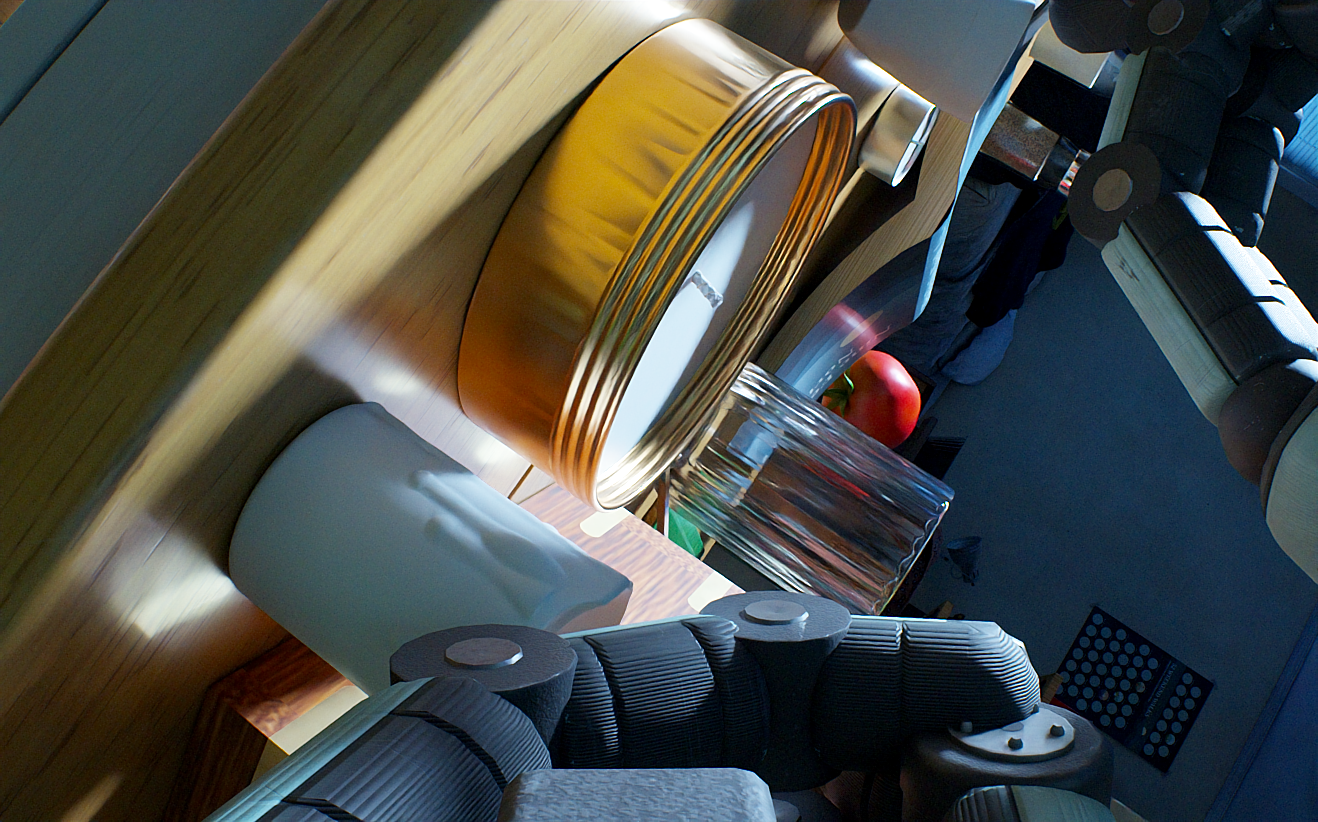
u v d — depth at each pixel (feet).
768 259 0.926
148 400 0.467
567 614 0.545
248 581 0.571
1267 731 14.030
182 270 0.483
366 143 0.496
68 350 0.476
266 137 0.499
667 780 0.187
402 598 0.538
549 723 0.426
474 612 0.534
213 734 0.650
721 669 0.464
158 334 0.475
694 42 0.683
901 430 2.253
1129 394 15.594
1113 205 0.756
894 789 0.482
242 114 0.504
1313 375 0.628
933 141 1.618
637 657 0.457
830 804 0.532
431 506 0.560
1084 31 0.905
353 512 0.552
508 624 0.532
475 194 0.602
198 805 0.670
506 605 0.536
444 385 0.710
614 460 0.862
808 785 0.485
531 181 0.641
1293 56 0.789
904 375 2.252
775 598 0.526
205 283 0.481
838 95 0.698
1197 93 0.746
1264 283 0.682
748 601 0.522
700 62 0.669
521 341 0.662
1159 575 14.860
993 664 0.469
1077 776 0.425
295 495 0.555
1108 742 0.453
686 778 0.187
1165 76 0.752
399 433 0.597
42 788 0.534
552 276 0.641
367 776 0.339
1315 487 0.588
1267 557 14.819
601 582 0.565
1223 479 15.164
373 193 0.513
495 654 0.445
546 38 0.571
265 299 0.486
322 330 0.541
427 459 0.588
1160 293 0.710
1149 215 0.730
